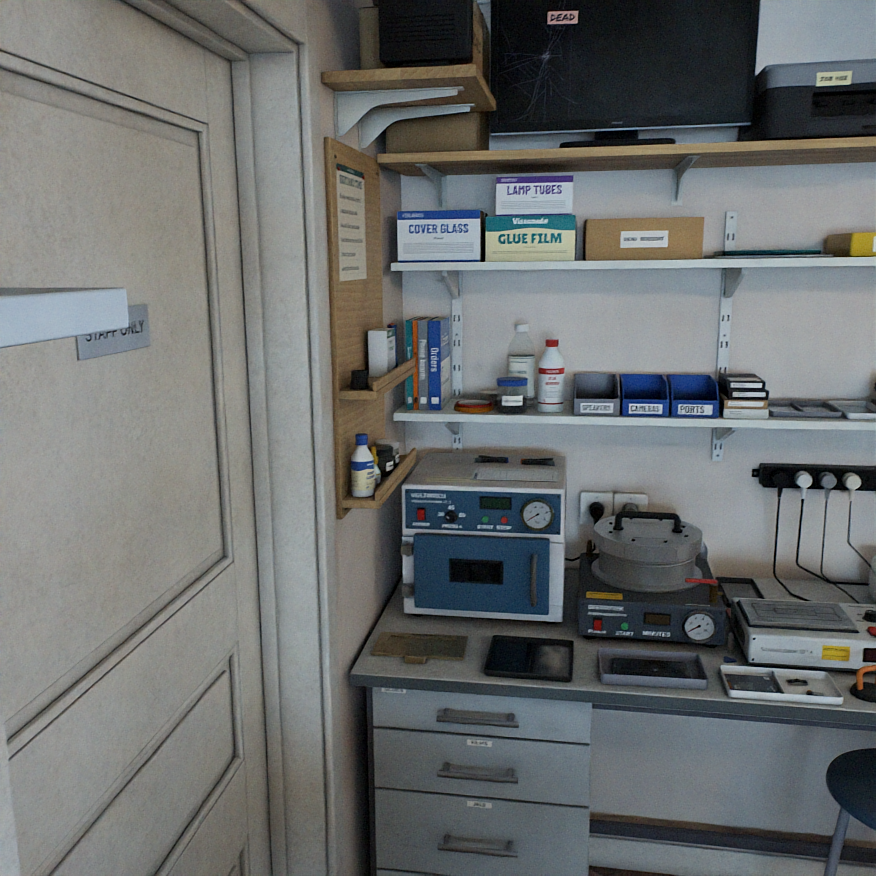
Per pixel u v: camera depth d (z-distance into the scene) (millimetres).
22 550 902
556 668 1748
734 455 2202
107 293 370
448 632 1923
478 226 1967
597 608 1852
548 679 1698
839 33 1984
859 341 2102
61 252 958
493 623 1968
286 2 1284
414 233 1991
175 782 1267
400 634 1899
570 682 1694
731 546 2248
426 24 1495
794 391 2149
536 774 1742
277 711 1598
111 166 1056
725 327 2133
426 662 1783
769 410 1982
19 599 899
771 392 2158
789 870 2383
